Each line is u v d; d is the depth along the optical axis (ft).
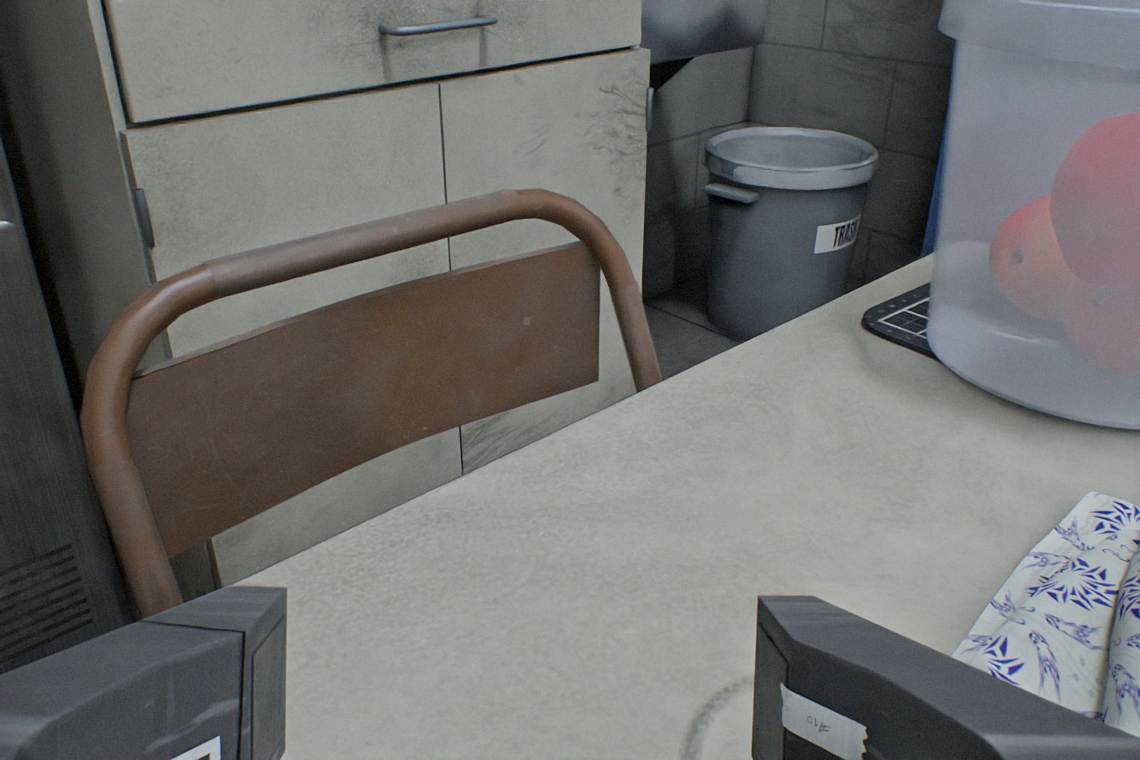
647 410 1.604
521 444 4.826
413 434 2.256
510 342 2.322
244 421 1.914
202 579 4.045
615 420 1.575
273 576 1.226
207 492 1.901
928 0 6.838
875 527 1.312
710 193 6.925
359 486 4.191
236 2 3.156
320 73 3.440
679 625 1.142
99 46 2.975
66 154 3.585
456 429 4.479
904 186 7.421
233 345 1.841
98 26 2.955
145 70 3.034
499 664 1.087
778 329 1.890
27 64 3.598
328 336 2.003
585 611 1.165
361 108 3.577
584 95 4.320
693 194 8.158
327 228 3.650
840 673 0.391
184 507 1.872
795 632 0.422
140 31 2.986
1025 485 1.401
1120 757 0.306
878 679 0.375
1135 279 1.421
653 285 8.203
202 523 1.914
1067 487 1.396
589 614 1.160
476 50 3.864
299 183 3.508
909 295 2.005
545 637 1.125
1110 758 0.305
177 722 0.376
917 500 1.369
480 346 2.276
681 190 8.031
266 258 1.830
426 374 2.216
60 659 0.366
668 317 7.856
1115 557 1.166
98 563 4.202
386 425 2.194
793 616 0.444
